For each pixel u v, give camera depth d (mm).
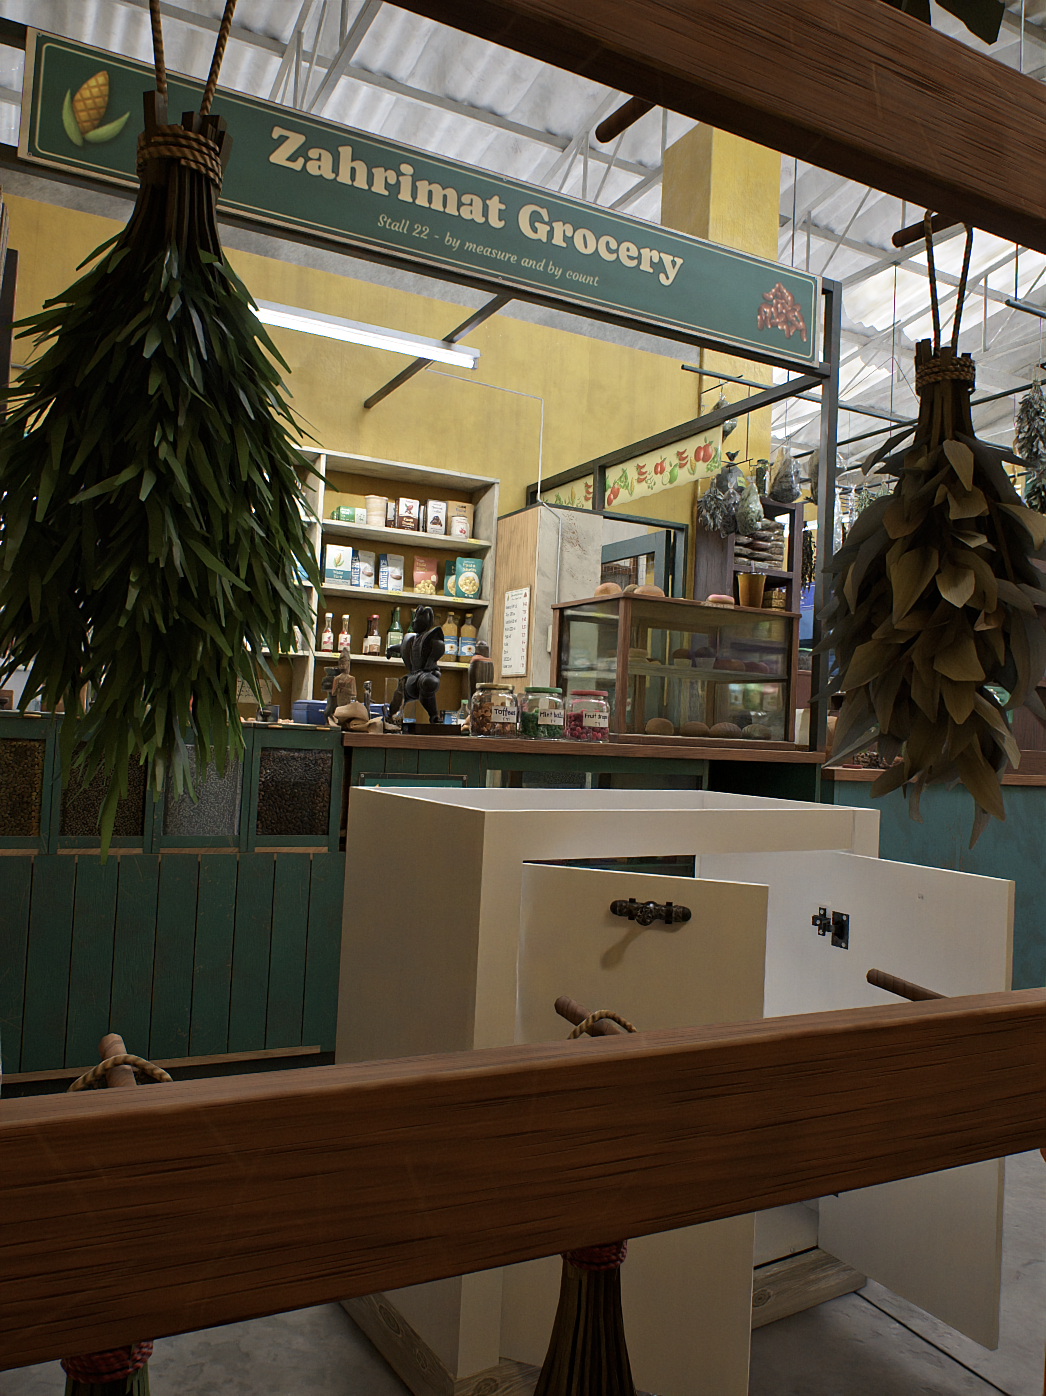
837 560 535
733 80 353
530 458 5292
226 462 337
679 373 5725
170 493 309
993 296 9835
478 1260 304
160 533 293
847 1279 1753
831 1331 1638
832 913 1766
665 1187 335
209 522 320
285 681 4702
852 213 8686
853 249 9025
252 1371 1467
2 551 289
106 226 4375
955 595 449
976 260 9439
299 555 333
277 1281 277
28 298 4234
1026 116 423
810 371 3335
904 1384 1508
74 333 313
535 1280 1390
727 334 3162
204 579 311
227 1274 271
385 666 4922
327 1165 284
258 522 361
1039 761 3821
